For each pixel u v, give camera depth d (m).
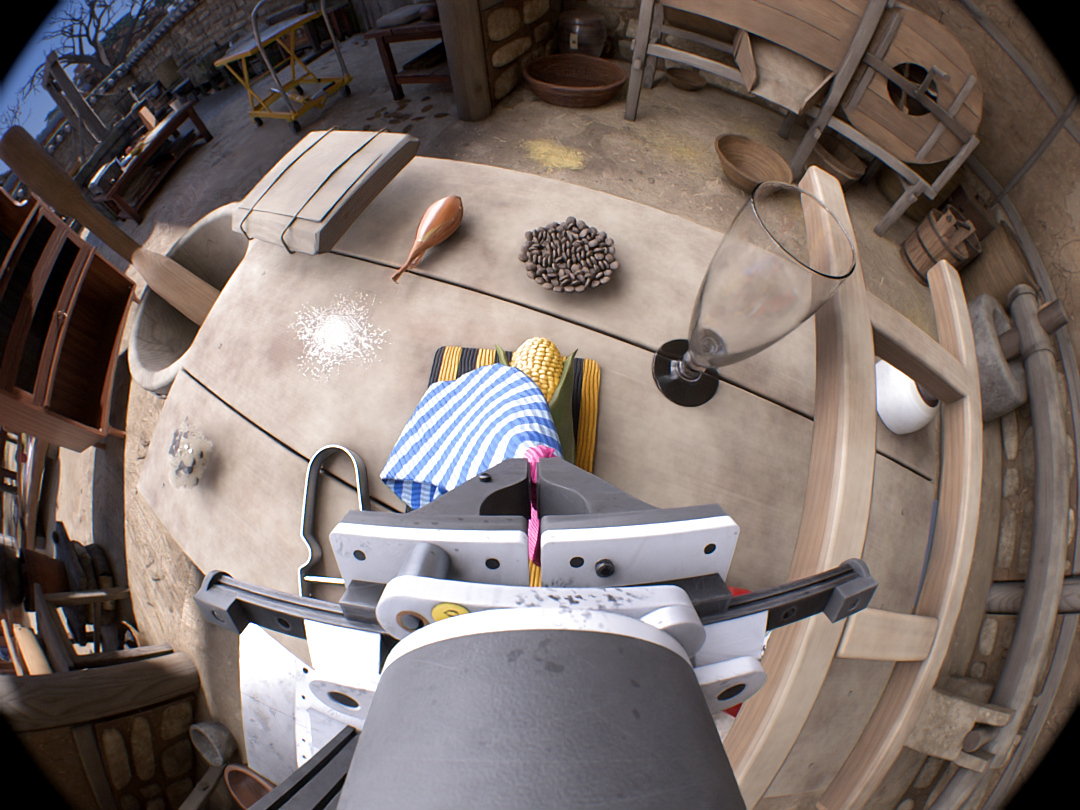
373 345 0.310
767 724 0.099
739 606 0.067
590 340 0.305
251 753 0.259
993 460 0.769
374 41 1.932
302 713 0.290
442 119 1.338
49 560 0.409
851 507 0.126
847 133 0.830
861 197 1.206
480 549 0.068
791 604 0.064
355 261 0.341
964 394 0.141
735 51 0.829
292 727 0.287
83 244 0.625
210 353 0.318
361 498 0.255
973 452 0.127
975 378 0.142
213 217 0.460
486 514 0.108
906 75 0.482
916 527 0.236
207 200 1.333
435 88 1.463
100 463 0.877
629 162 1.197
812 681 0.102
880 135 0.753
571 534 0.070
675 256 0.332
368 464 0.277
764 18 0.627
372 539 0.068
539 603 0.052
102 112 1.732
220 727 0.562
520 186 0.366
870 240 1.107
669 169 1.185
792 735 0.093
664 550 0.069
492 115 1.328
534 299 0.318
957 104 0.369
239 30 1.829
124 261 1.297
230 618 0.058
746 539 0.251
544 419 0.182
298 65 1.972
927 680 0.085
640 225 0.344
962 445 0.135
